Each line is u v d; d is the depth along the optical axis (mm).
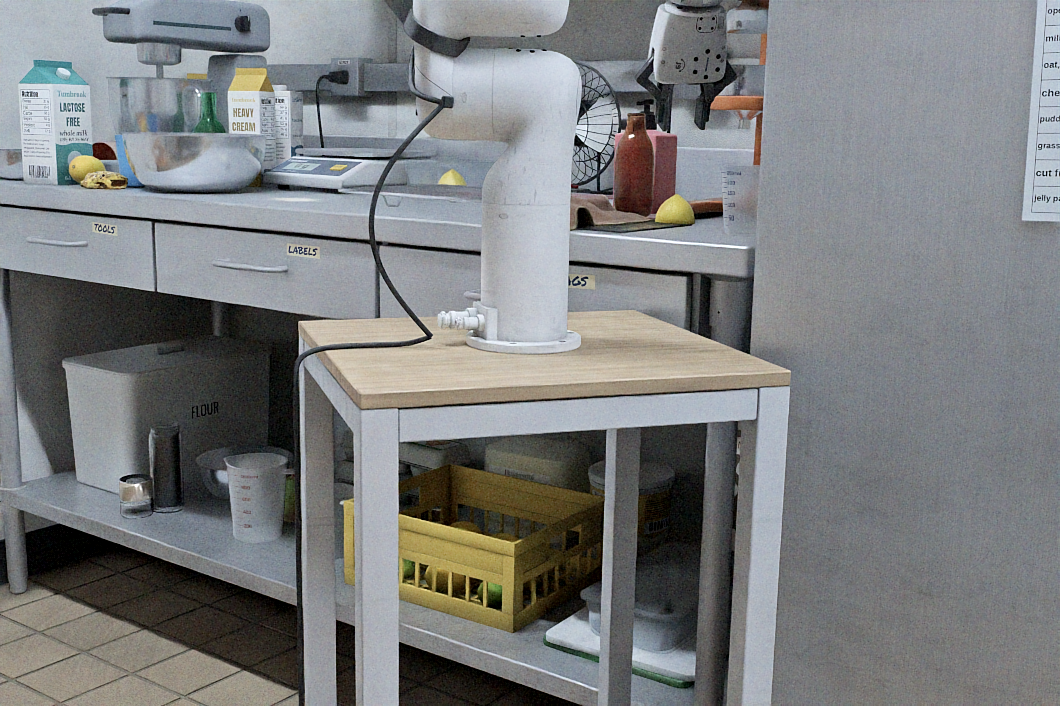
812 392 1319
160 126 2499
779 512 1257
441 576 2074
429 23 1225
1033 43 1139
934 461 1251
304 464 1467
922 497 1264
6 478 2632
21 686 2266
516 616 1959
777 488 1250
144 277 2214
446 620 2002
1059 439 1176
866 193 1253
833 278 1286
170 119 2500
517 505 2285
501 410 1141
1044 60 1134
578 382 1159
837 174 1268
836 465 1314
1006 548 1220
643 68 1676
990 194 1181
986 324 1201
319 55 2822
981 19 1163
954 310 1217
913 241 1231
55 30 2685
